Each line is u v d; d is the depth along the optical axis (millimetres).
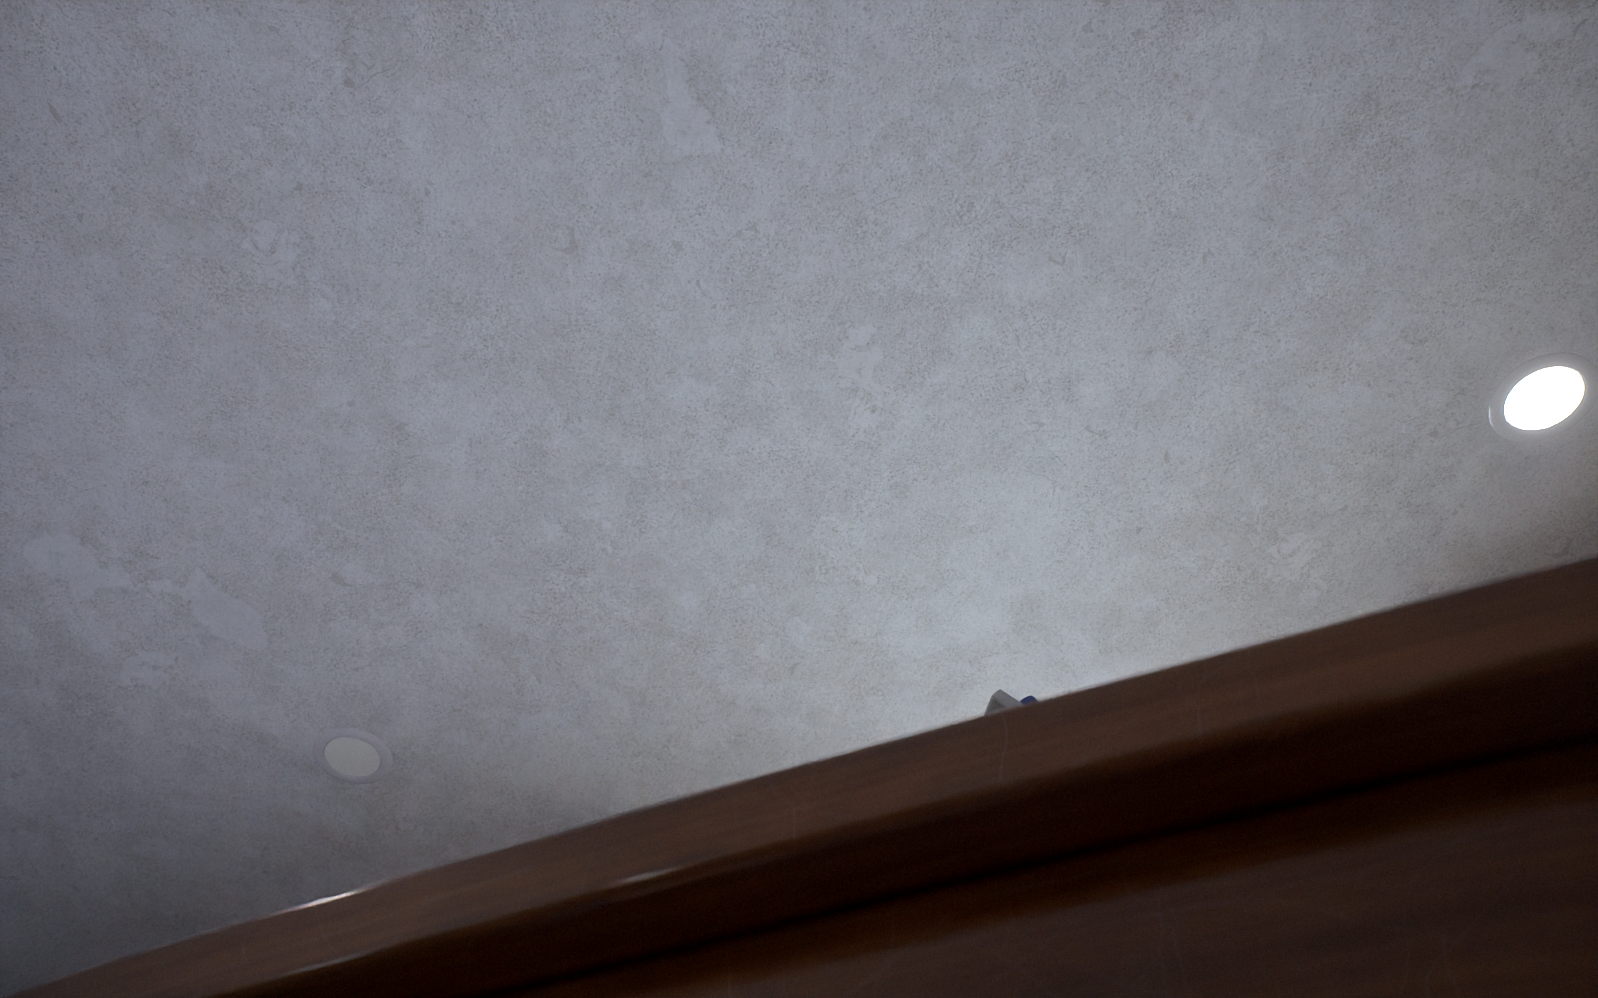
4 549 2327
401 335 2050
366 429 2158
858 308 2003
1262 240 1925
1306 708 254
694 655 2454
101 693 2540
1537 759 250
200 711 2566
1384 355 2037
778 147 1852
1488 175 1860
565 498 2236
